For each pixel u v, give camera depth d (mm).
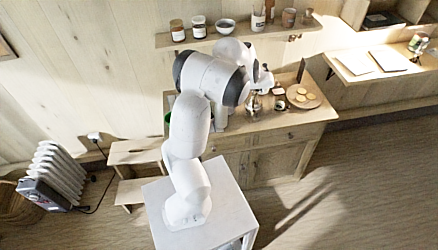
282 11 1300
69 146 1876
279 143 1450
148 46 1334
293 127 1293
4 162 1894
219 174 1127
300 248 1641
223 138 1266
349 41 1525
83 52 1293
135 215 1865
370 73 1384
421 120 2312
